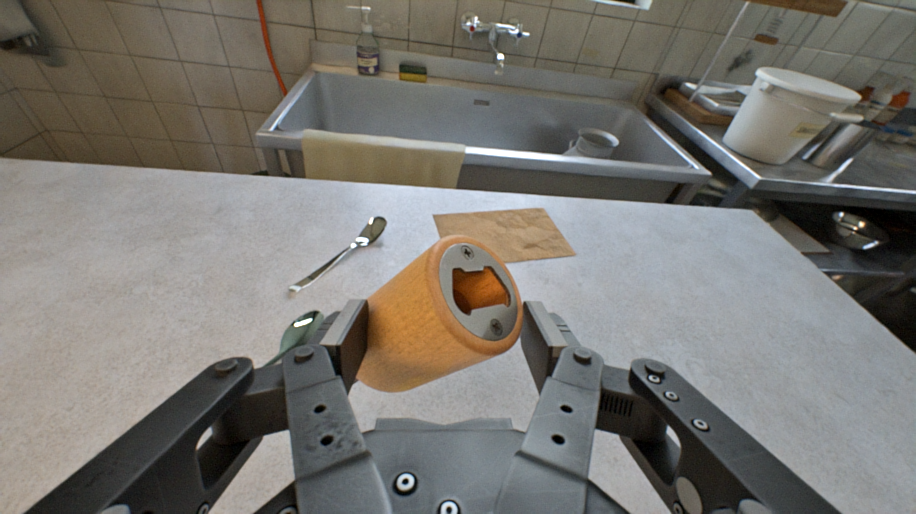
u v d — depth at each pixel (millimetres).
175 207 617
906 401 523
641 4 1167
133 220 580
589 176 948
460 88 1176
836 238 1338
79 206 587
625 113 1268
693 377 503
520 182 948
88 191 617
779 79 842
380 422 76
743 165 915
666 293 625
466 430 74
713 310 609
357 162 827
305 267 556
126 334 437
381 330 133
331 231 626
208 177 692
